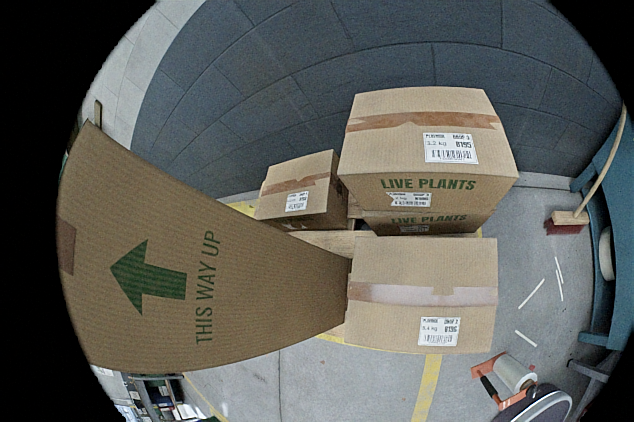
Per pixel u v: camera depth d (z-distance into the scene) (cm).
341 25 28.6
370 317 44.0
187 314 16.1
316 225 78.3
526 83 28.1
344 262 70.8
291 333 37.5
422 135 32.0
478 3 11.5
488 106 28.9
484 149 26.9
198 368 14.6
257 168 103.5
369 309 44.7
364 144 35.8
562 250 51.7
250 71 40.9
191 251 18.4
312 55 38.4
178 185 16.4
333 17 25.9
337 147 83.2
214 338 19.2
